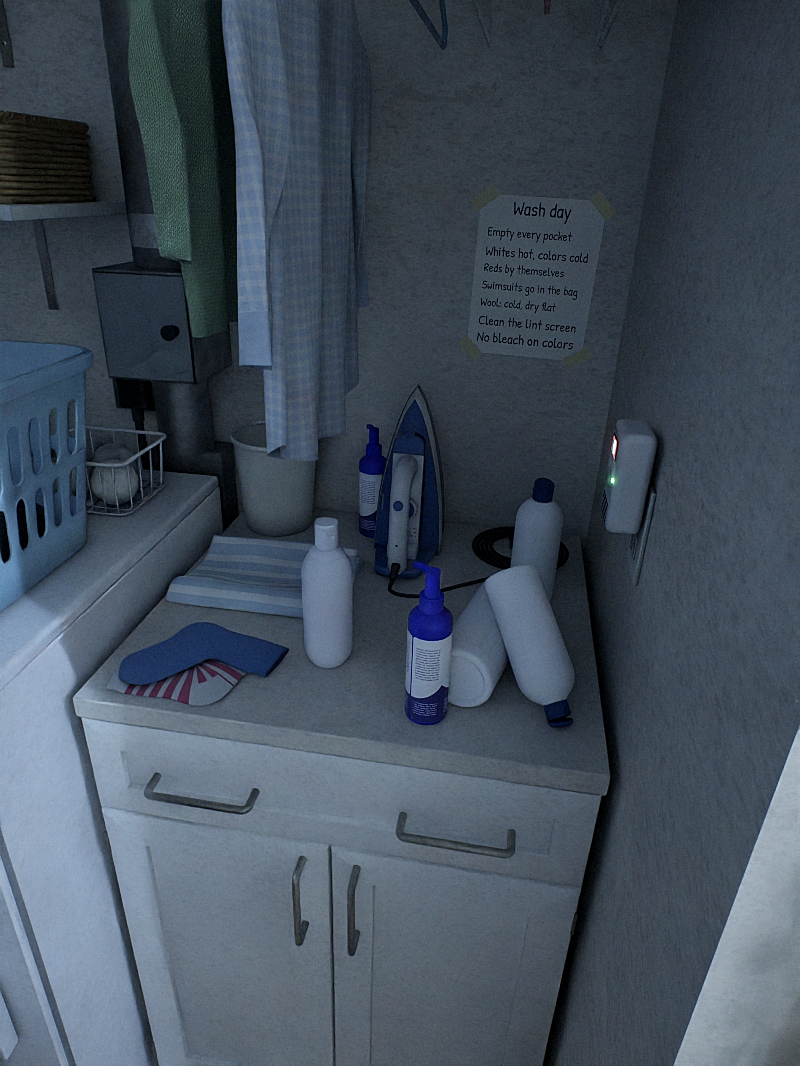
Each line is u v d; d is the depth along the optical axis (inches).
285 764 32.74
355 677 35.11
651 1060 21.67
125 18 37.95
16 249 48.98
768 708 15.64
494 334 45.99
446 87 40.44
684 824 20.86
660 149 37.41
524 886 33.62
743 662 17.46
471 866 33.63
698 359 24.92
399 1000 39.89
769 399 17.58
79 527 38.41
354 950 35.94
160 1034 45.40
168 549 43.17
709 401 22.95
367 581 43.62
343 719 32.34
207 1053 46.06
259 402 50.92
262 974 41.05
